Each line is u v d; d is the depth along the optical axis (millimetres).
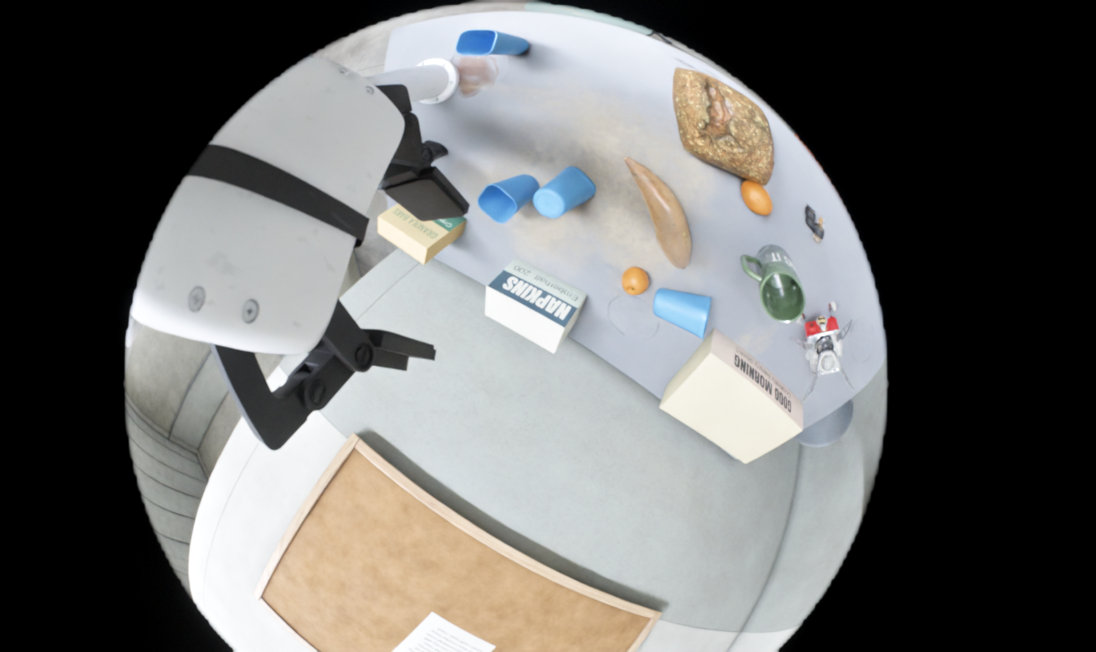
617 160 333
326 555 447
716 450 677
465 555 501
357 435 576
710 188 274
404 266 768
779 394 393
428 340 686
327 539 462
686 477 636
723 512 605
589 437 646
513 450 614
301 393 84
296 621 347
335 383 96
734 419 487
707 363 447
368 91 53
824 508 414
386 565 467
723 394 467
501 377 674
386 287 732
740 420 476
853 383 225
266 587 363
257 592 340
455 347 688
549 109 306
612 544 555
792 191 160
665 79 156
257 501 463
